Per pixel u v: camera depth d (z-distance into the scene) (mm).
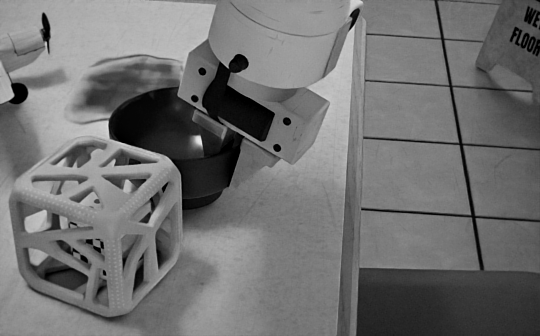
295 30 605
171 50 1028
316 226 762
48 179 654
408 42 2827
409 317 1121
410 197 2126
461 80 2626
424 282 1176
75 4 1128
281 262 721
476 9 3063
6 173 812
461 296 1154
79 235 627
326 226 762
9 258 713
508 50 2599
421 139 2346
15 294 678
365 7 3043
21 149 846
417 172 2216
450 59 2738
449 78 2638
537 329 1106
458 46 2816
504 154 2297
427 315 1124
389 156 2273
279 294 689
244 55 625
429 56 2750
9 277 694
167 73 980
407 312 1128
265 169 831
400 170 2221
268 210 779
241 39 620
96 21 1087
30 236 651
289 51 616
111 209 619
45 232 645
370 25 2923
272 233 752
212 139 726
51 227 694
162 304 675
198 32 1069
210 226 757
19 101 914
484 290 1164
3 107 910
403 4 3075
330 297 688
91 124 888
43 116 898
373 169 2221
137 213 676
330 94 953
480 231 2024
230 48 629
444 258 1940
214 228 755
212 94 675
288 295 688
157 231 714
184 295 684
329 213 778
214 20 643
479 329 1106
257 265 717
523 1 2551
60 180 655
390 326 1107
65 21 1085
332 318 668
